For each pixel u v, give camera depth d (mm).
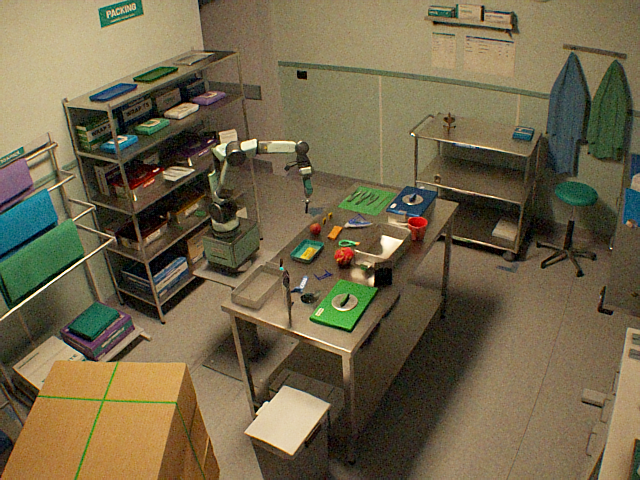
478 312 3744
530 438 2797
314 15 4690
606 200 4133
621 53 3510
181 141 4283
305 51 4928
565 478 2539
